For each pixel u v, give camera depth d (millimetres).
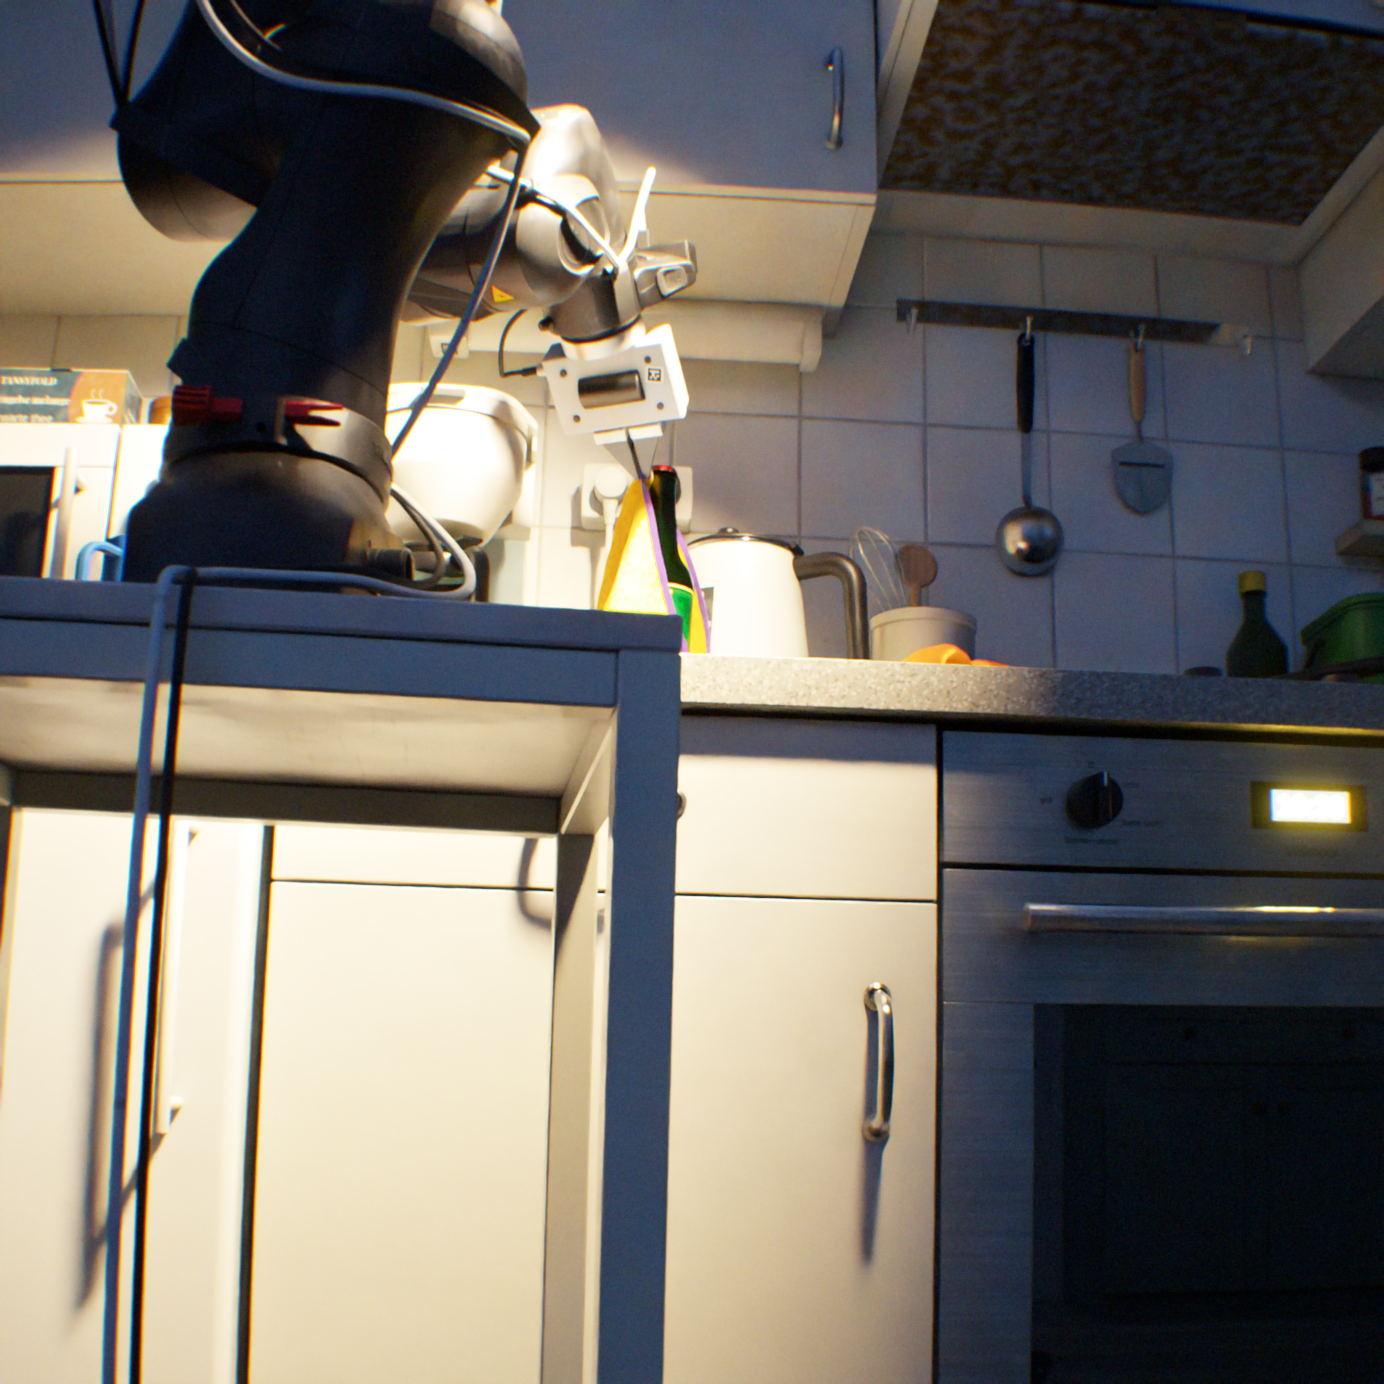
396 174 789
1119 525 1851
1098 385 1881
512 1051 1144
